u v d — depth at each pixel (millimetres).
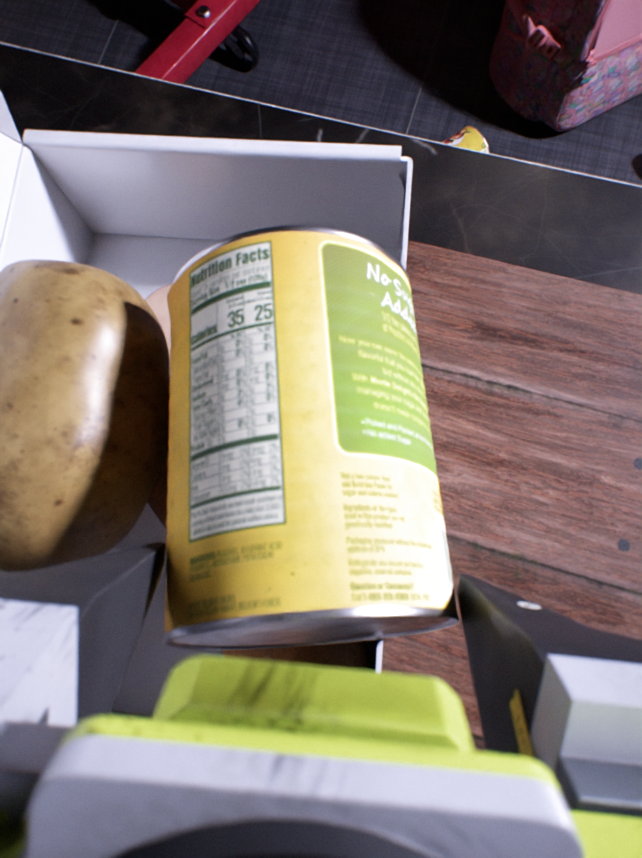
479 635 146
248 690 72
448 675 254
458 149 311
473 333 287
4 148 240
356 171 245
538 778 67
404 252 230
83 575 127
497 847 63
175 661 258
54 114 327
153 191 269
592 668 105
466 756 69
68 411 176
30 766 76
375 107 1186
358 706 72
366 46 1218
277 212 276
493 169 307
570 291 289
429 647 256
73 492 177
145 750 65
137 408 190
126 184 266
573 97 1040
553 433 274
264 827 61
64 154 251
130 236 305
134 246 304
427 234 301
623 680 103
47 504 175
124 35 1252
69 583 120
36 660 92
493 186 305
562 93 1039
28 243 252
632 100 1161
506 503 268
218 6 1093
